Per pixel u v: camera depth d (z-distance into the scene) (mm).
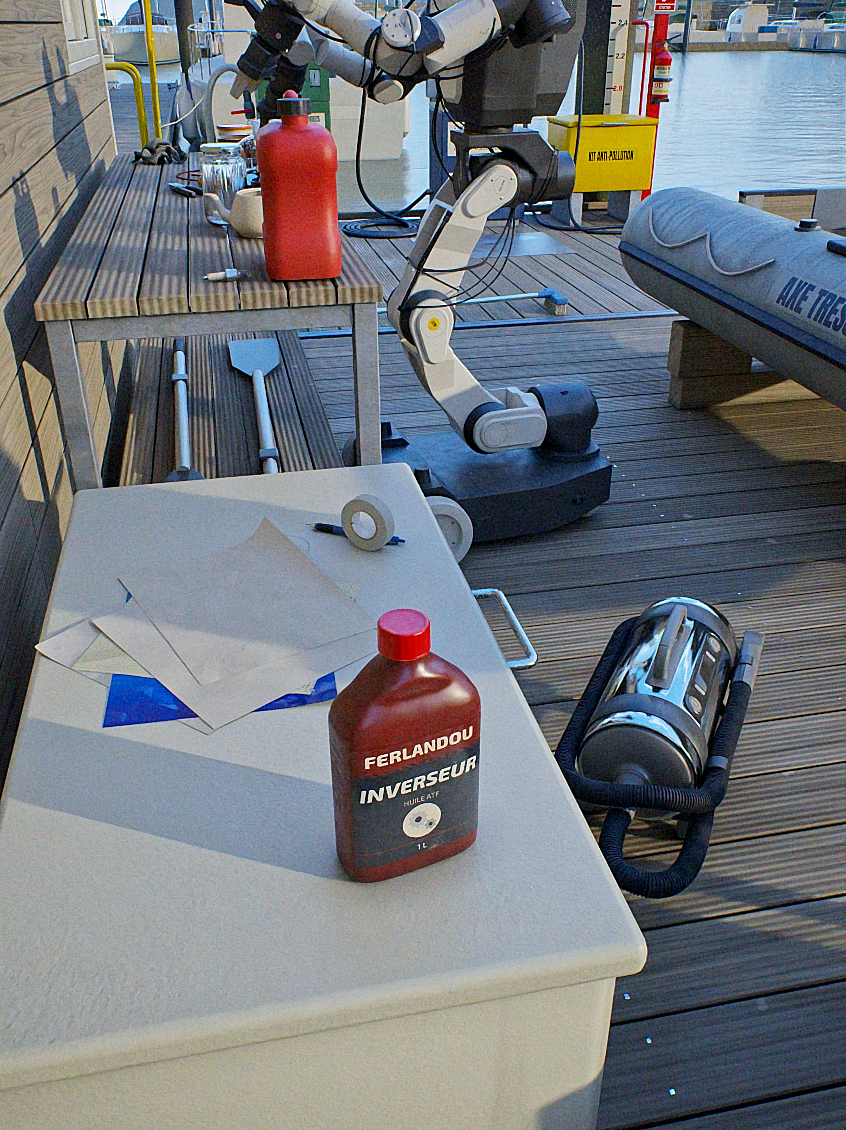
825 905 1562
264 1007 699
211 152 2002
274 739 958
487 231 6580
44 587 1647
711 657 1748
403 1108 787
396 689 720
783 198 3474
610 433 3351
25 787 900
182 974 722
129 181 2713
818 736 1930
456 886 794
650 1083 1301
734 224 3040
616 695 1642
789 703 2022
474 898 783
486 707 1001
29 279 1793
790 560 2556
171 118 14469
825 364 2490
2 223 1613
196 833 848
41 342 1856
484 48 2117
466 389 2552
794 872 1623
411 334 2403
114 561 1277
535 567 2531
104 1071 686
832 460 3136
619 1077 1309
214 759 933
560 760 1594
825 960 1471
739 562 2549
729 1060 1329
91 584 1225
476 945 743
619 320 4613
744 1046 1347
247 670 1056
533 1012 763
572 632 2262
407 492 1460
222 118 13076
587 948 741
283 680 1040
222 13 15935
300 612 1159
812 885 1598
